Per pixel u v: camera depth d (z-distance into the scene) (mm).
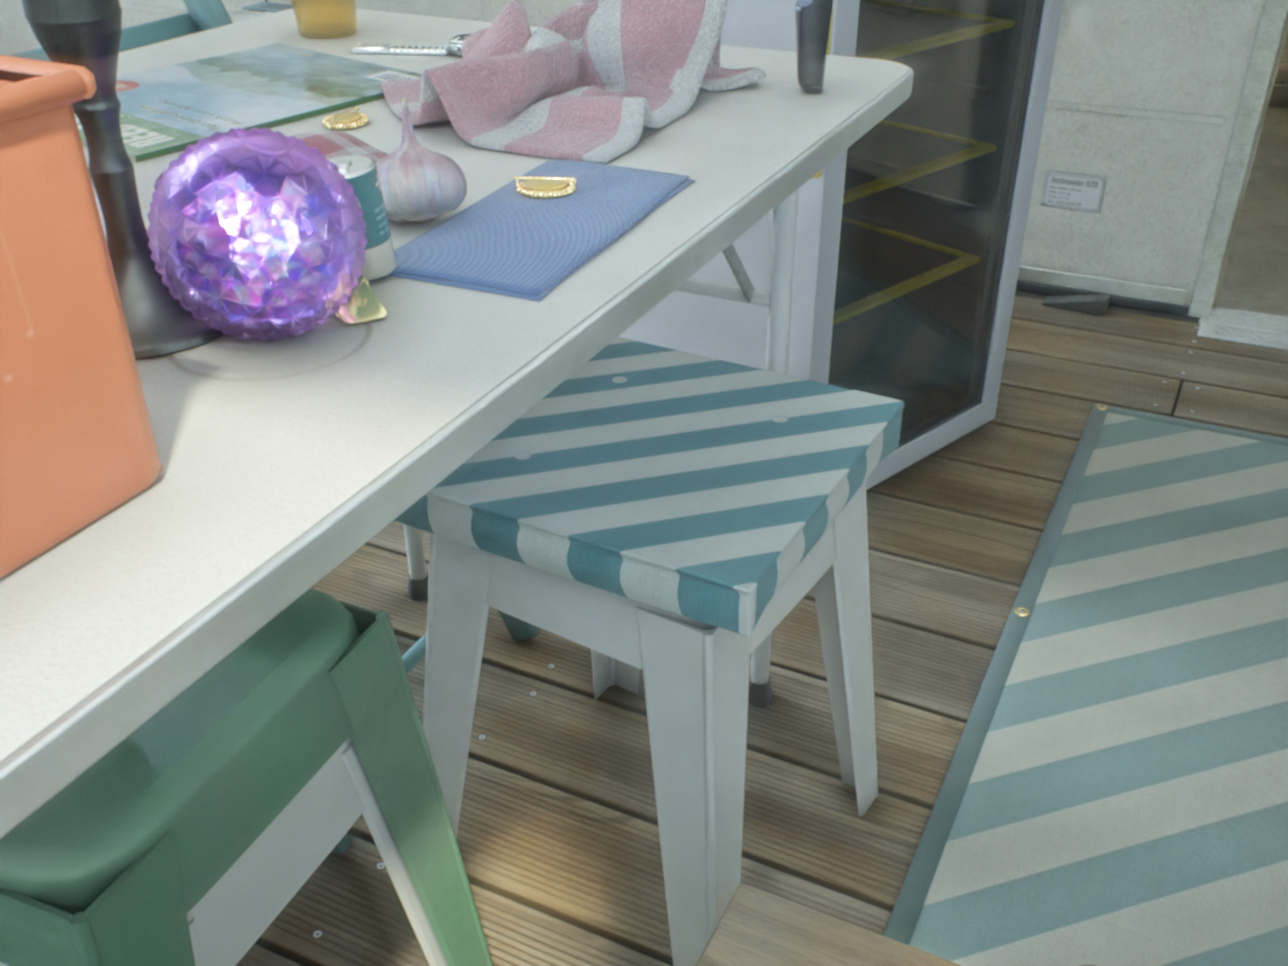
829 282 1583
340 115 945
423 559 1620
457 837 1288
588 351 634
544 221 747
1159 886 1226
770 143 894
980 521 1794
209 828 702
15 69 425
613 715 1446
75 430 448
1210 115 2239
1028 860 1254
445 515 983
